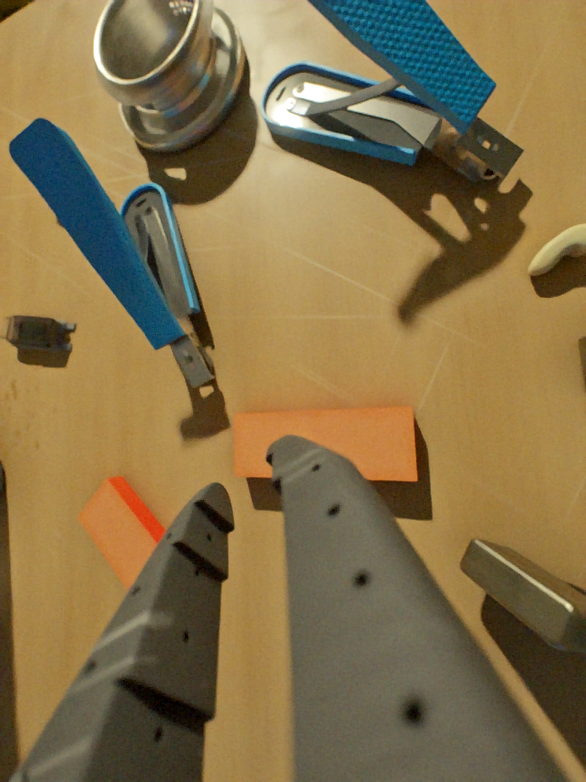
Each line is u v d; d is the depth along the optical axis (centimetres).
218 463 19.5
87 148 25.6
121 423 22.1
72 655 21.5
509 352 15.3
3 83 29.7
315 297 18.6
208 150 21.9
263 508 18.4
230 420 19.5
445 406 15.9
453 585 15.1
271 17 21.3
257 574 18.1
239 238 20.5
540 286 15.2
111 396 22.6
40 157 14.8
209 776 17.9
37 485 24.0
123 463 21.7
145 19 21.7
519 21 16.6
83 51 26.7
